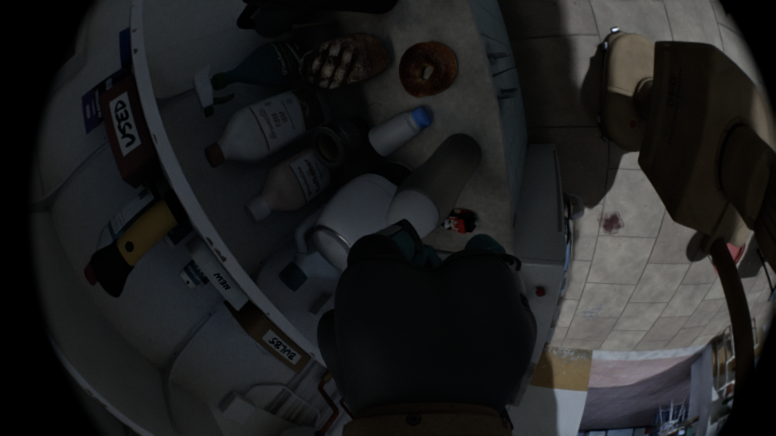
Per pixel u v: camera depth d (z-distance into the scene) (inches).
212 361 13.63
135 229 6.43
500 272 3.18
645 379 58.30
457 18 10.92
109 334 4.89
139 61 3.85
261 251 19.26
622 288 47.56
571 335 68.48
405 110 16.62
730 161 3.81
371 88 16.73
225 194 16.20
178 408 7.07
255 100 17.51
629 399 73.80
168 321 10.93
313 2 7.45
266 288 19.52
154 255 10.69
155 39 7.34
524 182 31.44
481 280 3.06
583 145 37.35
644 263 40.25
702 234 25.31
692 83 5.55
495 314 2.85
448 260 3.54
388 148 16.71
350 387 2.59
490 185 16.90
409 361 2.43
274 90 18.98
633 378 62.72
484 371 2.41
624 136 24.66
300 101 16.93
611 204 39.71
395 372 2.36
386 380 2.33
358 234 14.06
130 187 8.80
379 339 2.57
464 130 15.42
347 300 3.06
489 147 15.25
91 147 4.90
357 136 17.35
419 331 2.67
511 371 2.51
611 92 22.55
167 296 11.28
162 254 11.32
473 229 18.63
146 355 8.14
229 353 15.30
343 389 3.19
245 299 11.54
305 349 12.79
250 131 13.74
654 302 42.36
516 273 5.24
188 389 10.61
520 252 21.17
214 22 11.65
